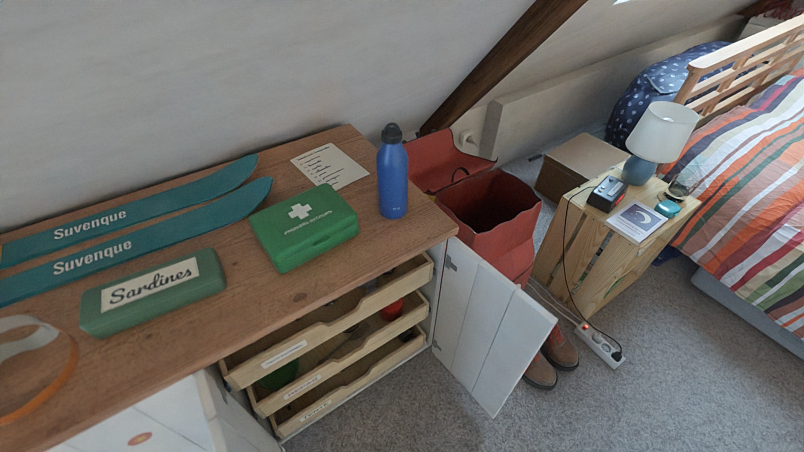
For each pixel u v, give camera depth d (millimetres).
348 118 1255
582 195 1372
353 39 803
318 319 963
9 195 766
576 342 1481
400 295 1016
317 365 1097
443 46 1053
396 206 872
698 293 1656
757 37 1458
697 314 1579
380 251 833
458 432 1245
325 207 833
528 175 2254
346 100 1101
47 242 823
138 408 645
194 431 794
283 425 1109
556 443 1225
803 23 1593
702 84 1401
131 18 501
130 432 673
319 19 686
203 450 868
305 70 834
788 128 1501
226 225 881
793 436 1248
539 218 1987
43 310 716
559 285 1585
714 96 1547
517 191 1315
